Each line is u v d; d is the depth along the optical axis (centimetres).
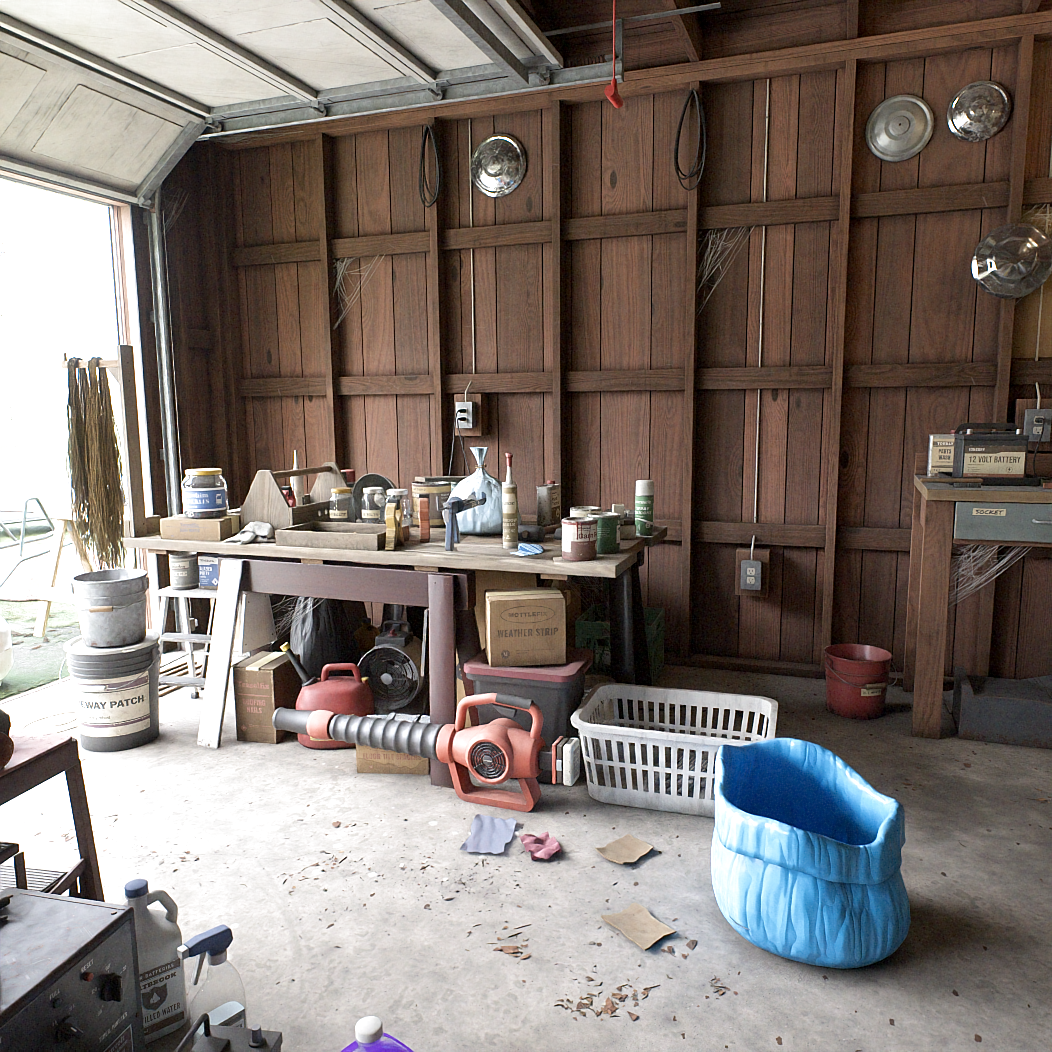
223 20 287.2
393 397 440.3
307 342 453.3
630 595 331.7
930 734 309.8
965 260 343.6
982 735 306.4
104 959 142.1
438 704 277.1
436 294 414.4
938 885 216.6
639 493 314.5
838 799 211.8
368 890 217.0
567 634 388.1
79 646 308.0
